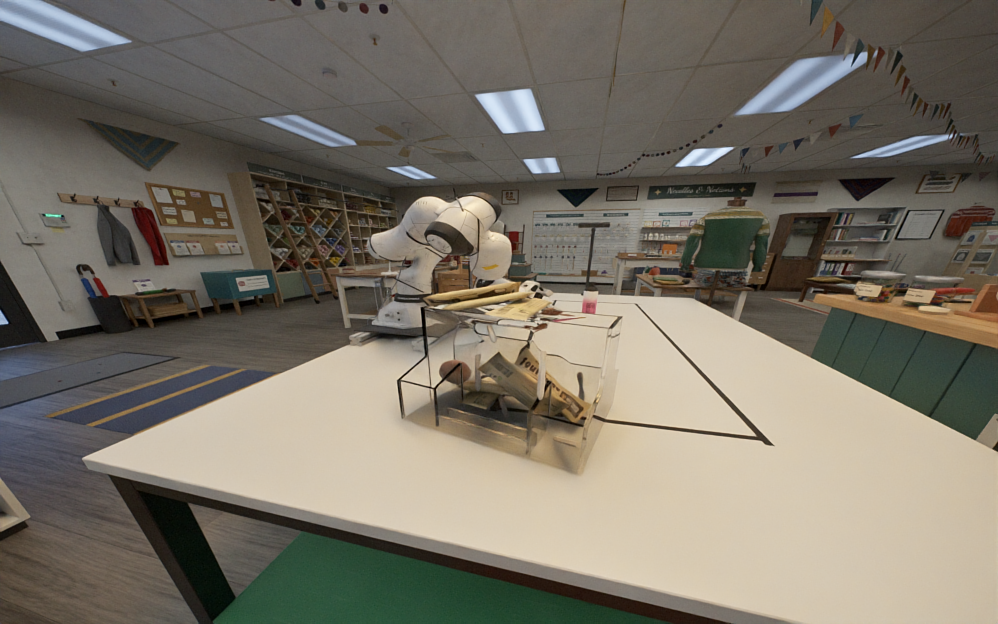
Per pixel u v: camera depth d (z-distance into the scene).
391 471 0.448
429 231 0.718
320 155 5.013
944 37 2.129
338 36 2.134
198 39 2.170
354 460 0.471
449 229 0.707
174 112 3.373
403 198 7.906
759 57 2.362
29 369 2.361
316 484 0.424
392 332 1.014
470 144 4.442
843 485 0.424
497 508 0.386
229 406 0.626
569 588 0.338
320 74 2.613
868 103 3.125
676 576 0.307
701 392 0.690
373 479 0.433
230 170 4.401
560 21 1.986
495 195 7.370
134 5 1.860
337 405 0.631
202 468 0.453
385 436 0.529
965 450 0.497
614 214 6.909
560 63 2.447
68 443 1.491
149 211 3.556
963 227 5.657
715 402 0.646
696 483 0.427
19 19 1.974
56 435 1.552
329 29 2.064
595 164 5.535
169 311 3.695
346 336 3.222
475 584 0.697
